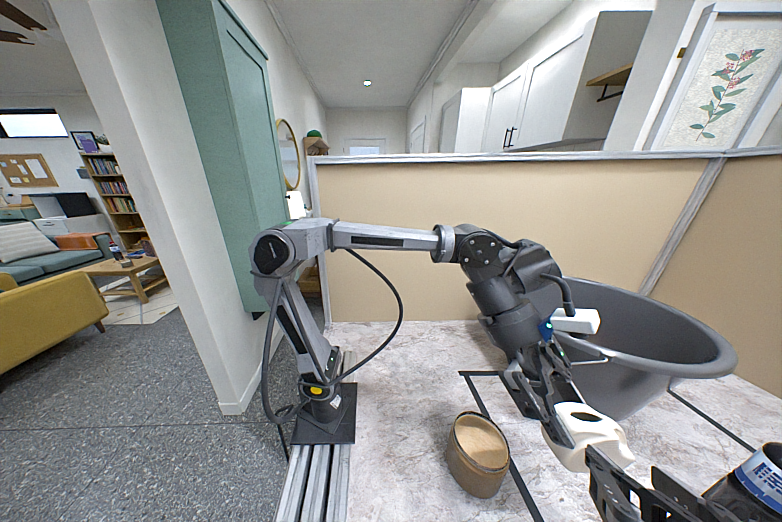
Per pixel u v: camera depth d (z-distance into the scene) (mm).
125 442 1027
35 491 868
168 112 749
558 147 1766
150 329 1807
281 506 327
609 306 553
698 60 597
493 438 366
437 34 1988
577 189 612
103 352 1571
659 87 628
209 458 963
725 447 413
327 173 591
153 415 1143
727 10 549
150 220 745
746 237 540
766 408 479
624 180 603
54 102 3151
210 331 936
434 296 748
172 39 747
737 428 443
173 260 805
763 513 276
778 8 550
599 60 1228
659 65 626
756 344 528
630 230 660
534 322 268
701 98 632
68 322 1526
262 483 881
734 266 558
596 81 1214
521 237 667
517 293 291
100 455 979
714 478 371
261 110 1071
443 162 582
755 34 578
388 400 509
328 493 360
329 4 1626
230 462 948
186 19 728
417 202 623
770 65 605
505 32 1975
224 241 1034
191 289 854
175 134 776
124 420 1121
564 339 387
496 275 282
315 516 317
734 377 553
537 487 364
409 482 372
